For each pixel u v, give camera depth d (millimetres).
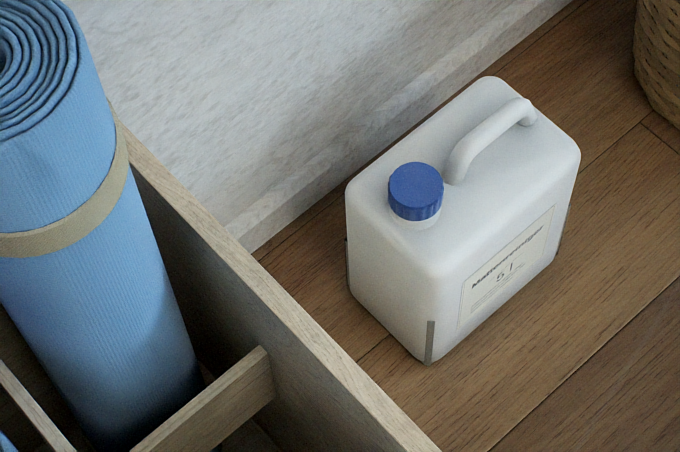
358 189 1078
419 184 1033
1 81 611
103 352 821
